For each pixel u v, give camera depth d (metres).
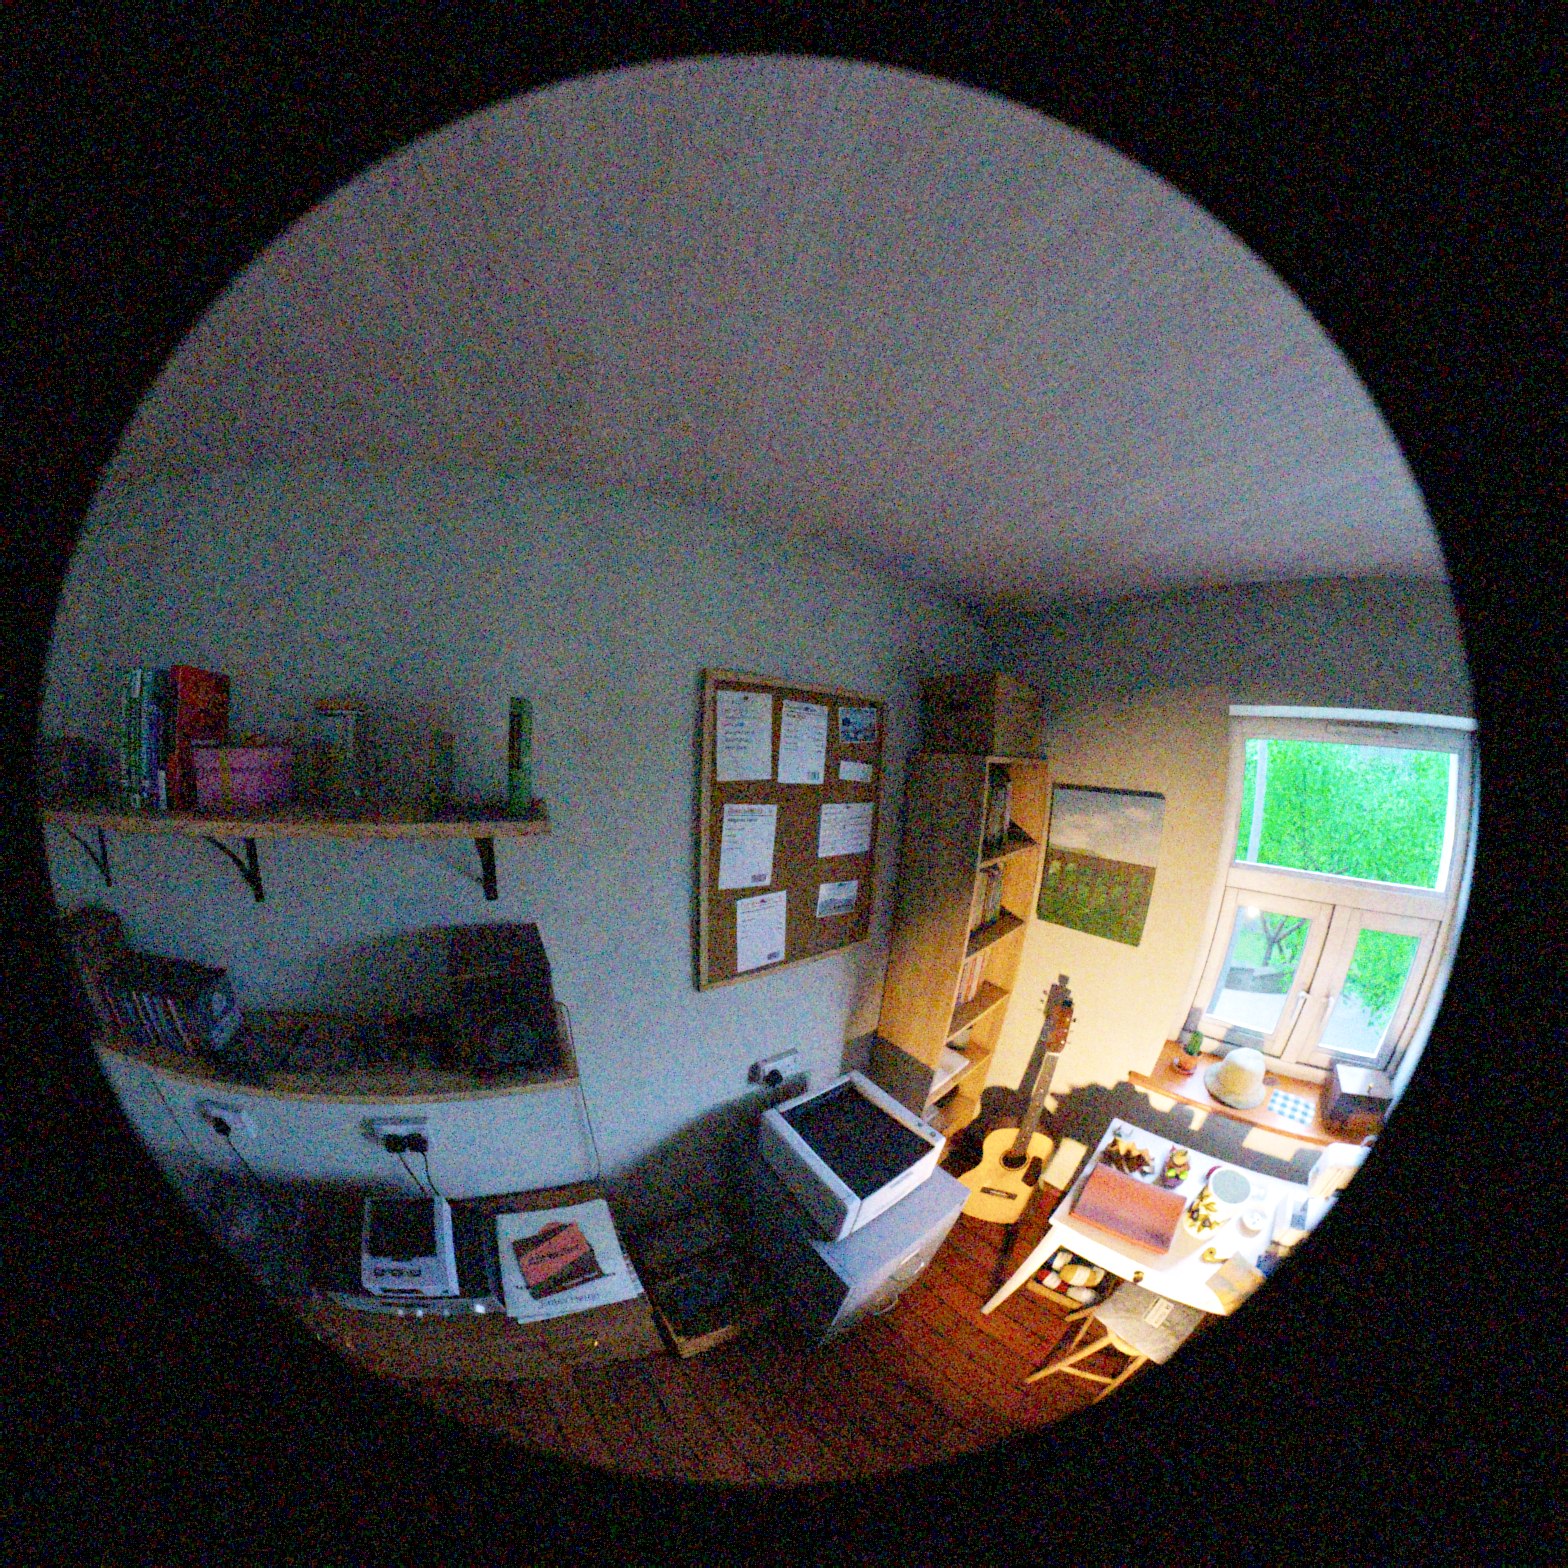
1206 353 0.184
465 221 0.136
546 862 0.783
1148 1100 0.808
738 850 0.998
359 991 0.567
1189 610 0.845
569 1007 0.811
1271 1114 0.411
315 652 0.511
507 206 0.138
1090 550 0.828
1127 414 0.371
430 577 0.618
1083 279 0.187
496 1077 0.530
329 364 0.243
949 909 1.136
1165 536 0.647
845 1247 0.626
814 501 0.848
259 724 0.455
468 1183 0.643
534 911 0.771
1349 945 0.434
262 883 0.461
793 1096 1.188
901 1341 0.534
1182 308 0.145
